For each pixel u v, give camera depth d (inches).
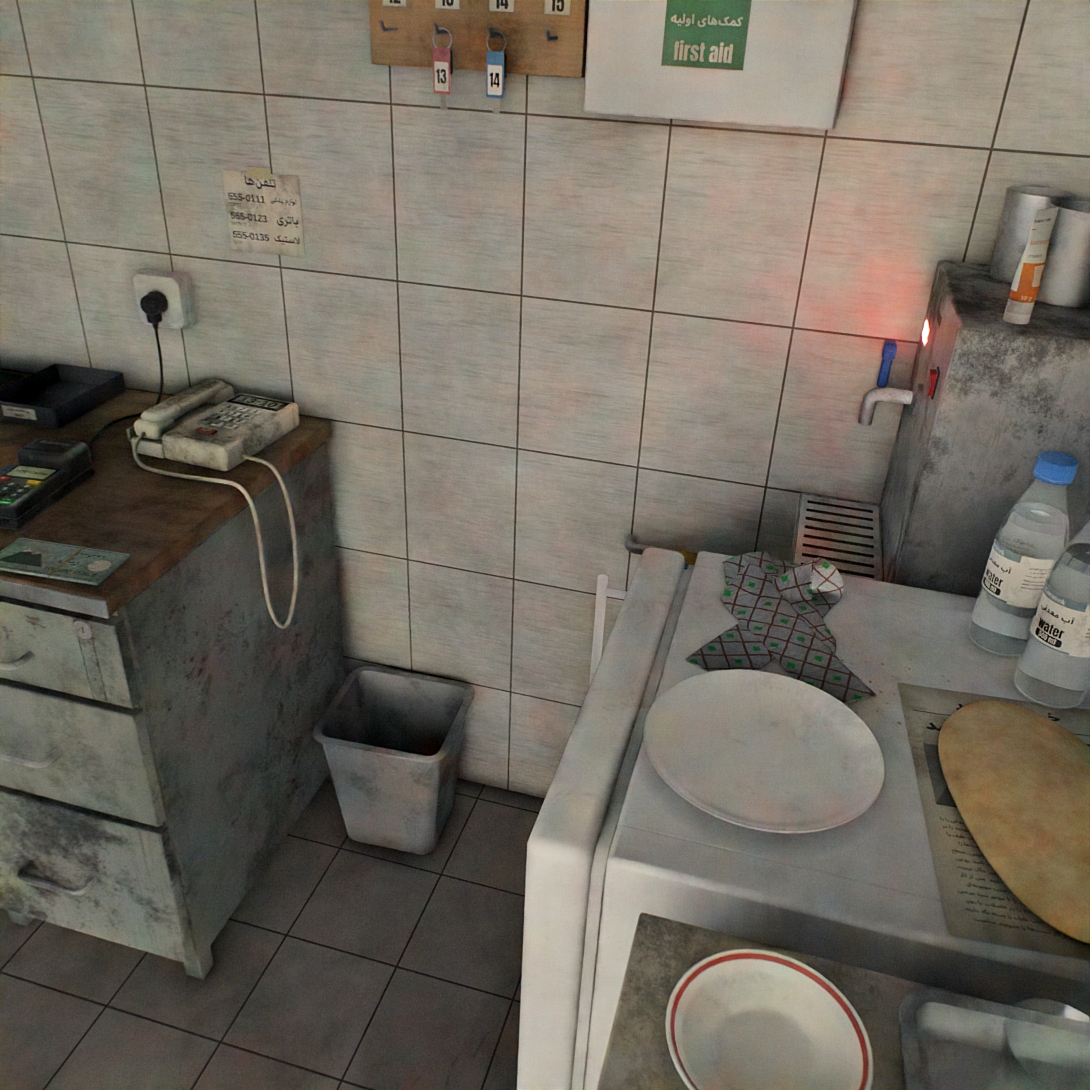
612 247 54.28
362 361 62.07
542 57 50.04
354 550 69.51
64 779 52.85
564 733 72.21
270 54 54.45
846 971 24.94
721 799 30.15
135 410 63.89
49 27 57.28
